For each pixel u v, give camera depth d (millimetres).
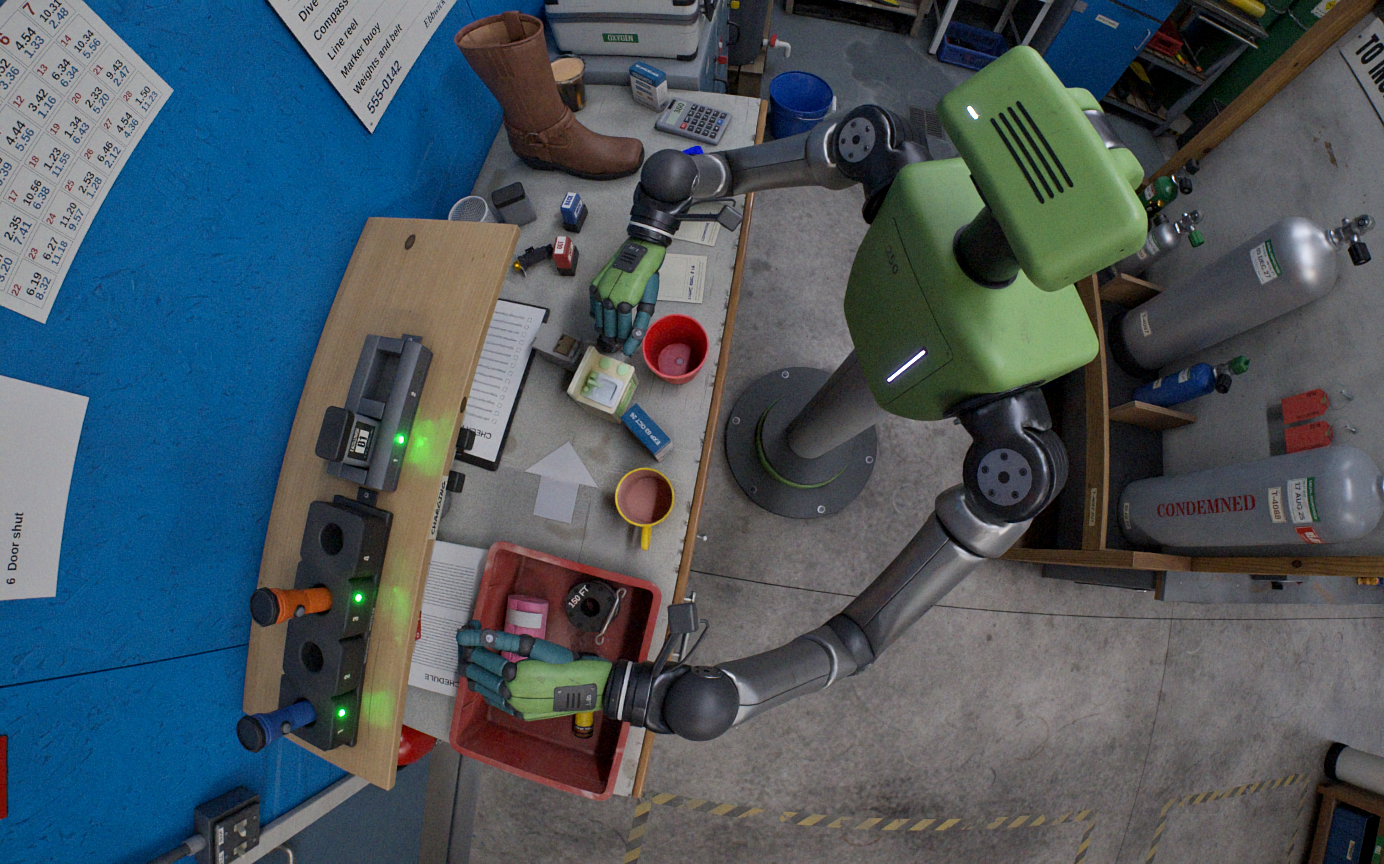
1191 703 1311
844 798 1406
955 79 2148
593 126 1035
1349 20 392
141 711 365
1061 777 1323
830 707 1503
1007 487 453
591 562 805
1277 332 689
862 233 1937
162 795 367
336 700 484
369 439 567
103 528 344
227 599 523
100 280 319
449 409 624
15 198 216
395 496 599
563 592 791
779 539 1666
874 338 650
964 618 1539
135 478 385
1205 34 1655
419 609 575
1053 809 1289
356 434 540
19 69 185
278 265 562
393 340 607
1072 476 1453
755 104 1024
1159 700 1342
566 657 417
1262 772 1139
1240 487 644
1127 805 1237
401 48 662
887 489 1680
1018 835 1279
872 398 865
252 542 572
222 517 517
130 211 335
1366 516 391
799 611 1599
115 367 351
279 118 493
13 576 240
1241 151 761
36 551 265
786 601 1611
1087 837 1226
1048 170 276
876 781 1413
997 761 1380
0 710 205
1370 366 458
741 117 1015
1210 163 875
